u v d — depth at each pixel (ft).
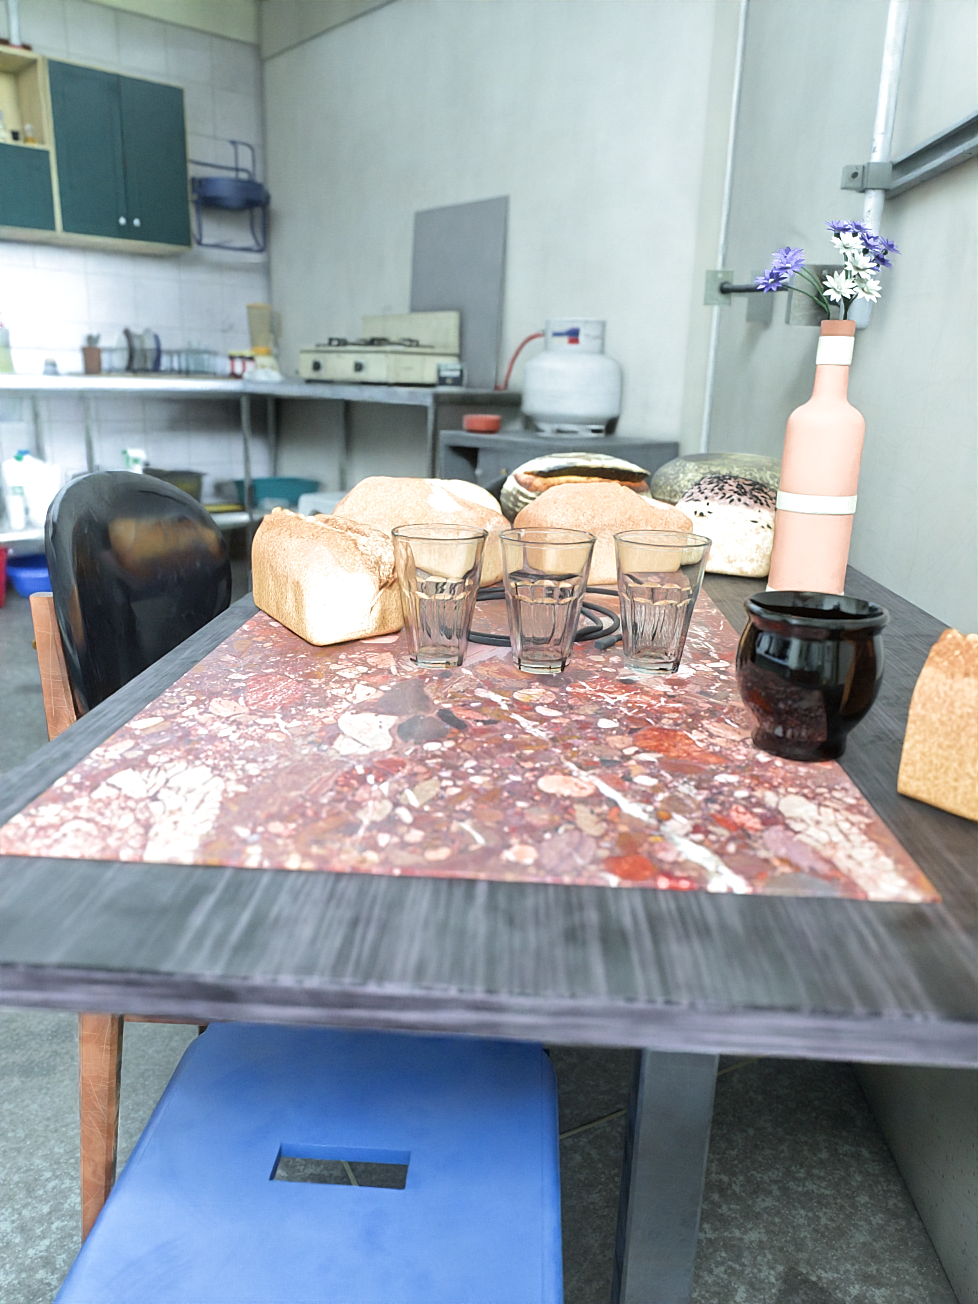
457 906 1.455
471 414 12.008
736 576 3.992
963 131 3.730
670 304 9.420
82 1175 3.096
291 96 13.976
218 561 3.761
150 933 1.362
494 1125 2.191
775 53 6.963
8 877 1.498
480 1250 1.878
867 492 4.649
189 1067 2.343
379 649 2.755
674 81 8.981
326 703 2.296
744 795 1.857
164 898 1.452
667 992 1.267
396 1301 1.769
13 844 1.582
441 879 1.532
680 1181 2.107
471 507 3.502
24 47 12.339
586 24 9.662
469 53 11.011
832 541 3.073
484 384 11.518
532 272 10.797
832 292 2.818
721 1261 3.518
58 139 11.995
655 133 9.236
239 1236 1.892
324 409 14.656
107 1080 2.989
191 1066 2.346
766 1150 4.033
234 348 15.196
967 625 3.530
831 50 5.566
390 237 12.702
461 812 1.748
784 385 6.305
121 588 3.149
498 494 6.956
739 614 3.340
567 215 10.262
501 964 1.316
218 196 13.985
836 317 4.876
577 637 2.862
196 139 14.081
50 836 1.613
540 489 4.547
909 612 3.449
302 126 13.881
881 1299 3.390
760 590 3.737
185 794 1.786
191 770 1.893
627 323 9.870
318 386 11.672
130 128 12.505
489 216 11.147
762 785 1.906
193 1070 2.333
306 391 11.907
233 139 14.429
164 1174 2.031
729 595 3.633
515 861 1.578
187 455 15.103
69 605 2.534
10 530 11.979
